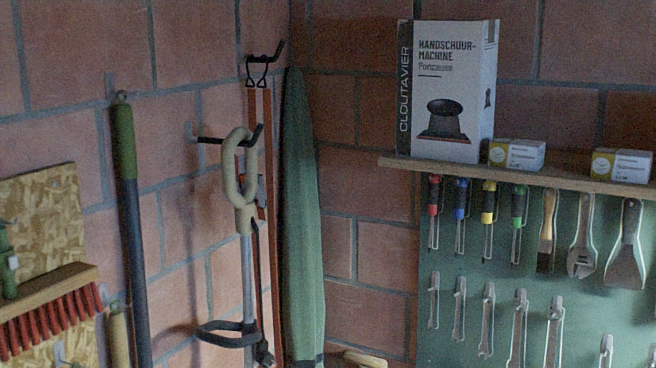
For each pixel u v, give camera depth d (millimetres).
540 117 1527
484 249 1600
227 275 1677
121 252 1345
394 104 1698
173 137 1441
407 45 1417
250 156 1444
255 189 1464
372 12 1670
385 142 1736
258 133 1381
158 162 1409
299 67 1813
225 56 1565
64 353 1220
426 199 1692
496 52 1433
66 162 1190
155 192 1410
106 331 1335
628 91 1426
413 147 1464
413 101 1440
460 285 1695
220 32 1539
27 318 1099
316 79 1794
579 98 1477
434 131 1431
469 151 1402
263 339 1518
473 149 1396
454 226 1671
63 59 1169
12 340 1054
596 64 1443
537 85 1516
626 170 1259
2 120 1080
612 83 1437
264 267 1826
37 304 1085
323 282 1904
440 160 1441
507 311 1653
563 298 1576
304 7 1760
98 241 1288
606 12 1410
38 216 1138
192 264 1549
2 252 1035
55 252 1178
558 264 1563
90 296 1210
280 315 1933
